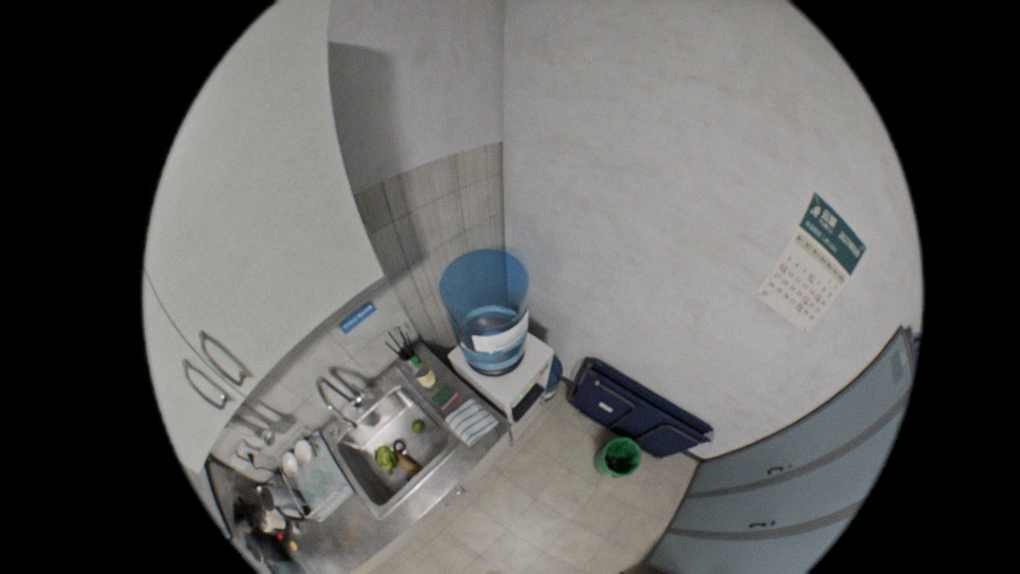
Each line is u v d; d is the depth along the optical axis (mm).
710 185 539
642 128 569
